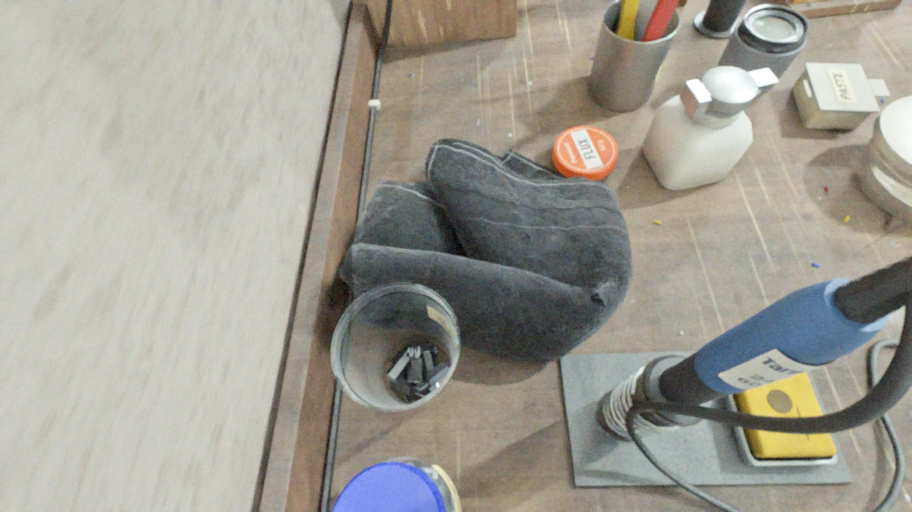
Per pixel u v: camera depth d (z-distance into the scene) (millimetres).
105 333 175
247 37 293
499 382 340
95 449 168
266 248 304
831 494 287
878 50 475
